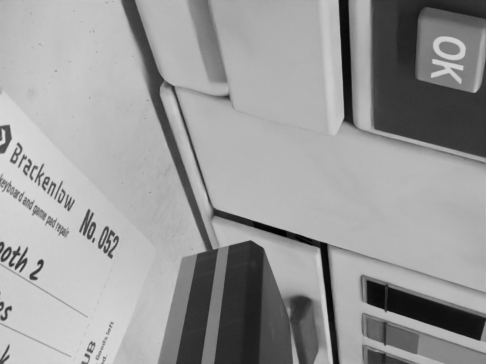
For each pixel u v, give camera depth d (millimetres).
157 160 242
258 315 126
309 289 274
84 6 185
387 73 170
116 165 219
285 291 284
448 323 255
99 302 230
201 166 240
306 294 278
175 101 217
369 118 186
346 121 196
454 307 245
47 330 206
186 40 191
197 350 119
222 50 180
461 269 226
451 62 155
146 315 266
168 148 247
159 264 264
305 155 211
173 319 130
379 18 158
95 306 228
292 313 278
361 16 160
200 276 140
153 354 281
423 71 160
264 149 217
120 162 221
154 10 186
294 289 279
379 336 286
